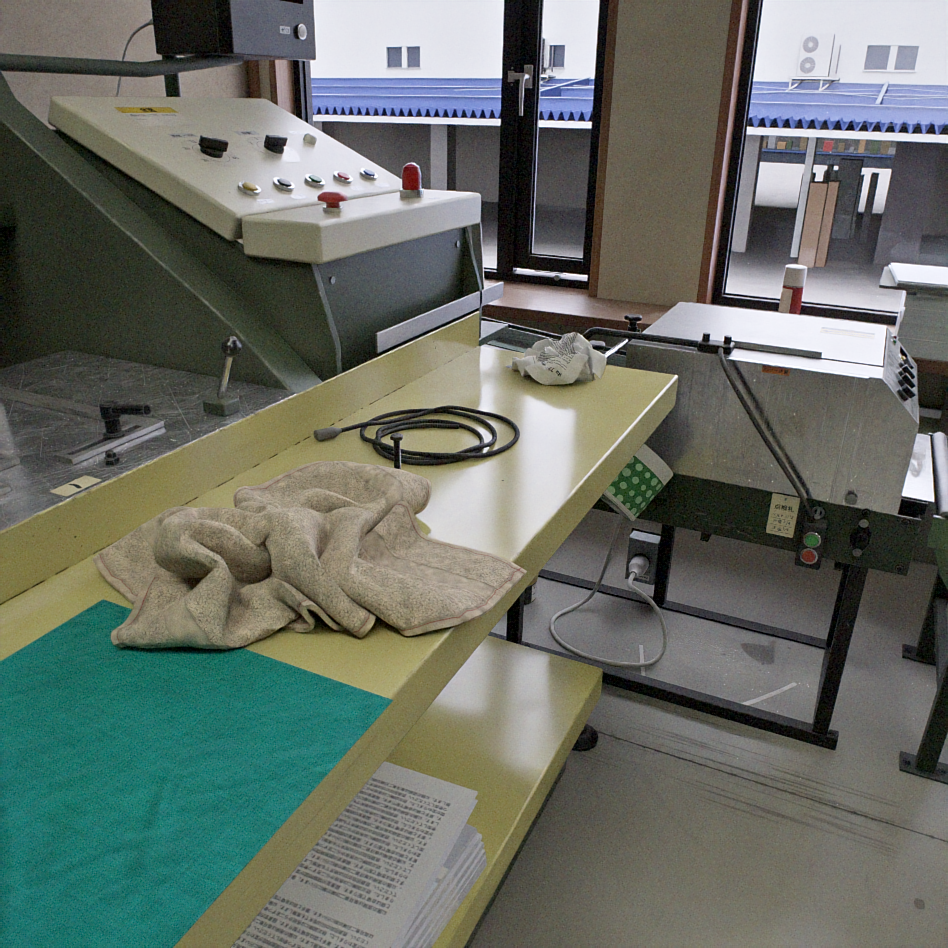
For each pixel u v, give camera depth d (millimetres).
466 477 934
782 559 2363
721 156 2375
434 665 647
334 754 532
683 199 2463
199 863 452
